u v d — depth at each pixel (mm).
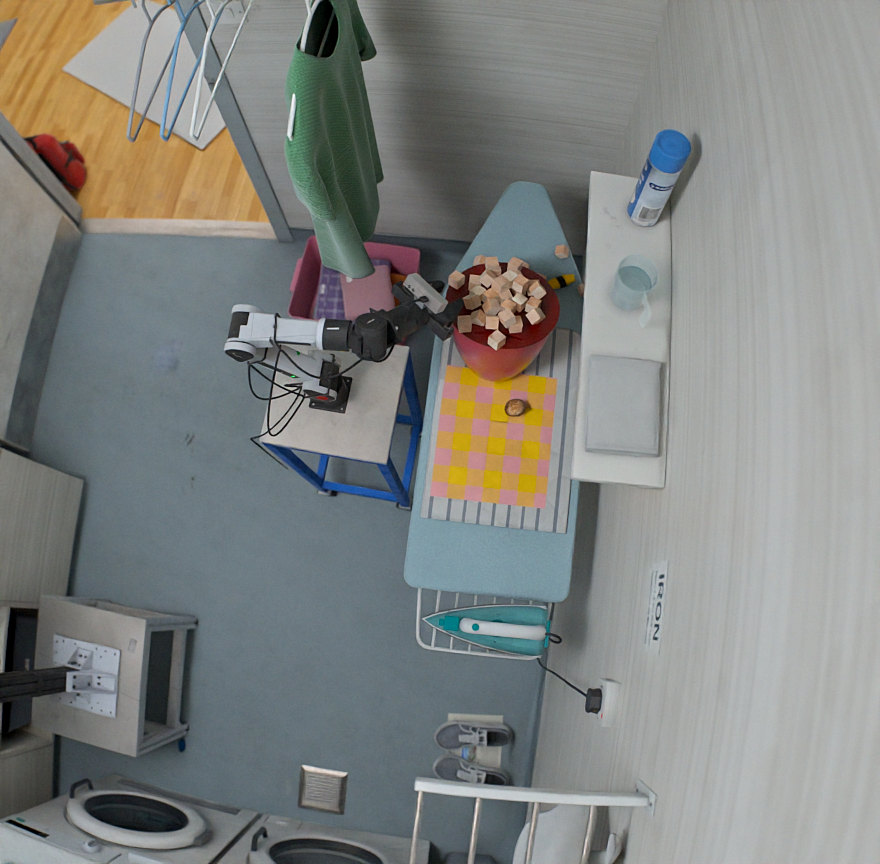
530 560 1612
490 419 1686
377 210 1728
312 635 2415
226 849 1851
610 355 1217
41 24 3170
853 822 419
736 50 894
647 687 1078
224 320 2691
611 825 1111
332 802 2267
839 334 589
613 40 1505
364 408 1688
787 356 710
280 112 1937
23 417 2494
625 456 1176
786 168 725
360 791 2281
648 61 1555
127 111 2963
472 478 1654
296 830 2115
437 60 1667
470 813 2262
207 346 2666
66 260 2690
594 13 1426
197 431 2587
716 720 758
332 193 1313
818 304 638
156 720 2331
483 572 1606
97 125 2949
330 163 1242
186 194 2834
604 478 1167
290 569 2469
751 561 747
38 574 2142
